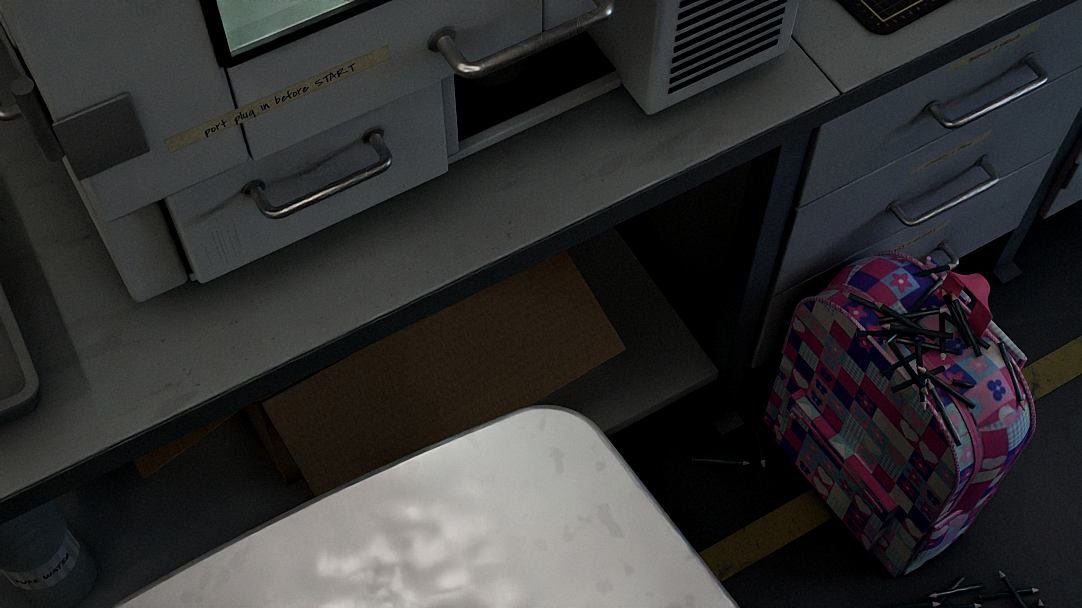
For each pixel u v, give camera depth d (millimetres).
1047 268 2191
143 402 1169
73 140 896
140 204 982
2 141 1305
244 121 971
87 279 1229
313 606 903
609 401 1899
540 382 1693
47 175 1286
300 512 936
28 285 1226
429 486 947
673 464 2016
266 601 905
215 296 1221
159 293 1188
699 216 1856
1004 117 1715
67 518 1808
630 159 1300
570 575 915
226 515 1811
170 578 912
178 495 1825
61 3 810
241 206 1126
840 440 1850
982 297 1612
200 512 1813
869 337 1660
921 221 1730
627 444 2032
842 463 1846
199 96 929
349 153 1147
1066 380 2089
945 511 1764
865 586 1925
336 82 990
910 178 1709
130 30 854
